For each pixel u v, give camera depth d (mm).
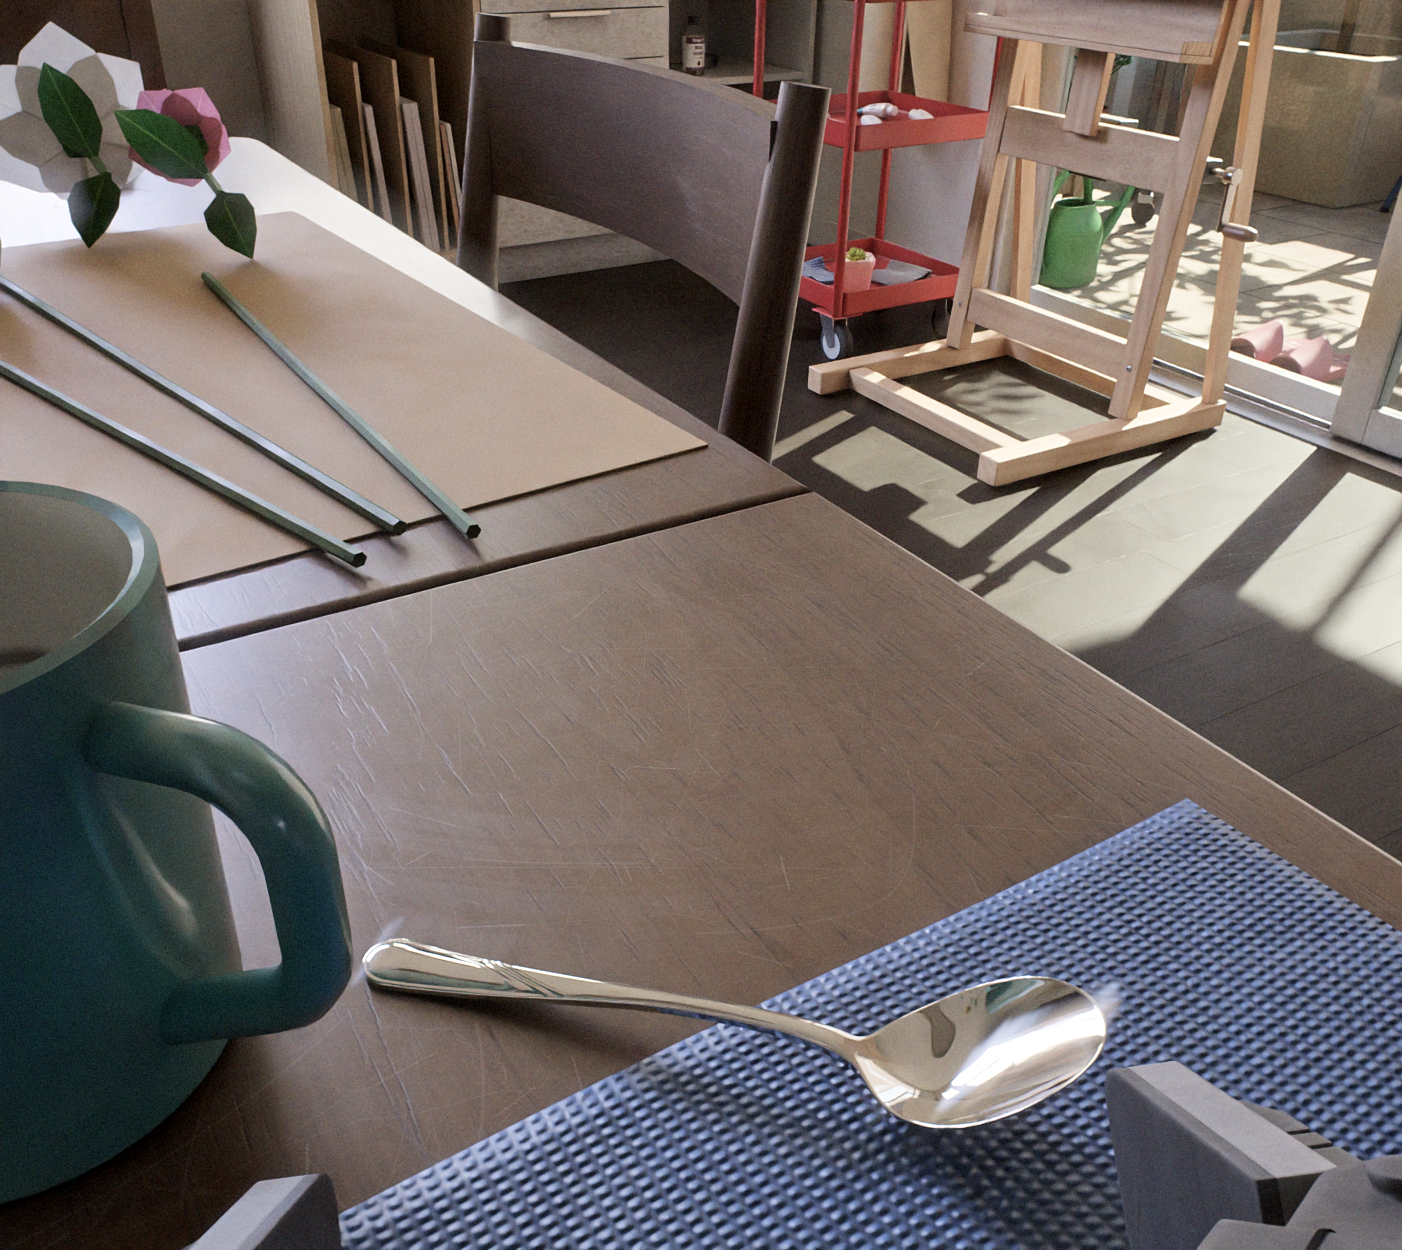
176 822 205
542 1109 224
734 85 3759
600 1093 226
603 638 362
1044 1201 208
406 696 336
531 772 308
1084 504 2184
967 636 365
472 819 293
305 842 177
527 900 270
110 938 195
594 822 292
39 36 714
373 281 670
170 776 176
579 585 389
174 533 415
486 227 912
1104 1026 208
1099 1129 220
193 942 215
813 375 2615
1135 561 2004
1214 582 1946
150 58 2710
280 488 445
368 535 416
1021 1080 212
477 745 317
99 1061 202
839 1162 214
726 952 257
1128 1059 233
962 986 248
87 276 674
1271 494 2225
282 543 409
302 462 452
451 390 531
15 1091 194
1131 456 2366
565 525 425
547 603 379
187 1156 215
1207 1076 230
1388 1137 219
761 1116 222
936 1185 210
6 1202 205
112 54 2678
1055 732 324
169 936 208
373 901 269
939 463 2331
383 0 3308
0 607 231
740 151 640
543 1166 213
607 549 410
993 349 2807
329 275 679
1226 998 246
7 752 170
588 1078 230
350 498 429
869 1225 204
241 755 175
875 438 2432
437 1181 210
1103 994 247
